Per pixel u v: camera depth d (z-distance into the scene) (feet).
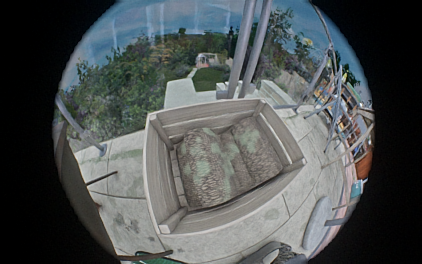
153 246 0.330
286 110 2.291
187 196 0.795
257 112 1.142
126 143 1.198
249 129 1.063
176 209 0.638
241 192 0.988
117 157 1.006
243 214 0.374
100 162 0.808
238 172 0.984
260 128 1.099
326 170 1.108
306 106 3.004
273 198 0.406
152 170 0.529
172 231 0.280
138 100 4.822
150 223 0.587
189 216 0.571
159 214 0.347
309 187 0.948
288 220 0.653
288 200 0.883
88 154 0.726
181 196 0.896
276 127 0.943
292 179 0.481
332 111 2.330
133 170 0.976
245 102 0.999
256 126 1.095
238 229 0.691
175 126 0.958
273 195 0.438
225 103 0.922
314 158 1.355
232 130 1.194
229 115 1.112
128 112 5.232
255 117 1.226
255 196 0.618
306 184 1.001
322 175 1.048
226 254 0.413
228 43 37.141
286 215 0.722
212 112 0.974
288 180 0.522
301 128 1.915
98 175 0.645
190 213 0.666
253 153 0.940
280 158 0.929
